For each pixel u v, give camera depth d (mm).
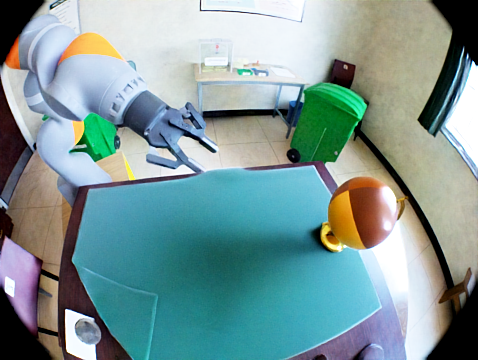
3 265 211
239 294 424
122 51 1410
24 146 1429
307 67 2013
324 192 677
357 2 1282
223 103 2222
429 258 1138
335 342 326
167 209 574
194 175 681
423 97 1243
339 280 452
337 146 1449
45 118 935
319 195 665
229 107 2285
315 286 443
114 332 292
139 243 485
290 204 629
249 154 1906
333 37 1701
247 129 2208
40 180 1382
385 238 337
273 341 341
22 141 1374
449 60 675
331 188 695
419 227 1405
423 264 1106
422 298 871
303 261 494
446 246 1029
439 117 1031
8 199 1051
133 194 596
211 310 389
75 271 379
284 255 505
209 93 2076
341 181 1766
